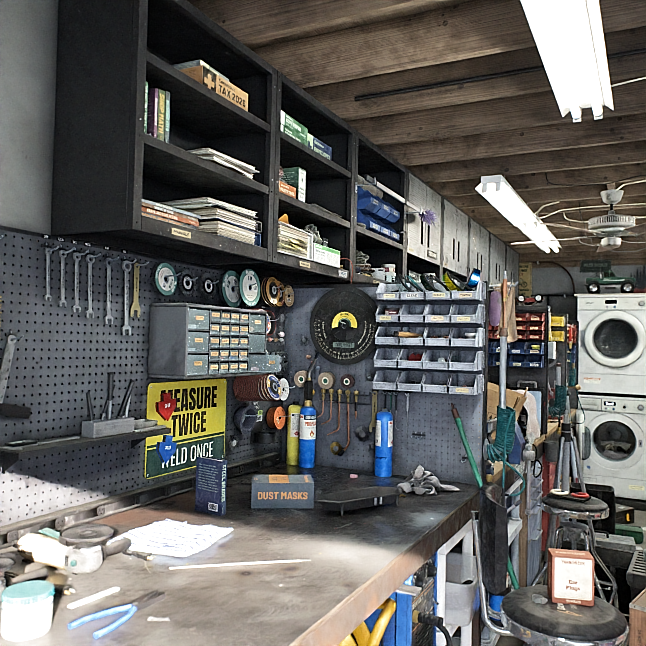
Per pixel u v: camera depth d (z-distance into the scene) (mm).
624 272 7114
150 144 1769
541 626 1822
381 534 1890
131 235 2023
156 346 2192
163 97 1889
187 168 2057
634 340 6722
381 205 3352
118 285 2083
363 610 1501
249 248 2208
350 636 1778
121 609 1311
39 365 1817
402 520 2046
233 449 2639
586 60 1888
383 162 3485
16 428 1753
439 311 2693
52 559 1533
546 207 4838
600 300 6374
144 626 1252
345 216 2993
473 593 2361
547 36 1761
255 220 2247
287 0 2106
